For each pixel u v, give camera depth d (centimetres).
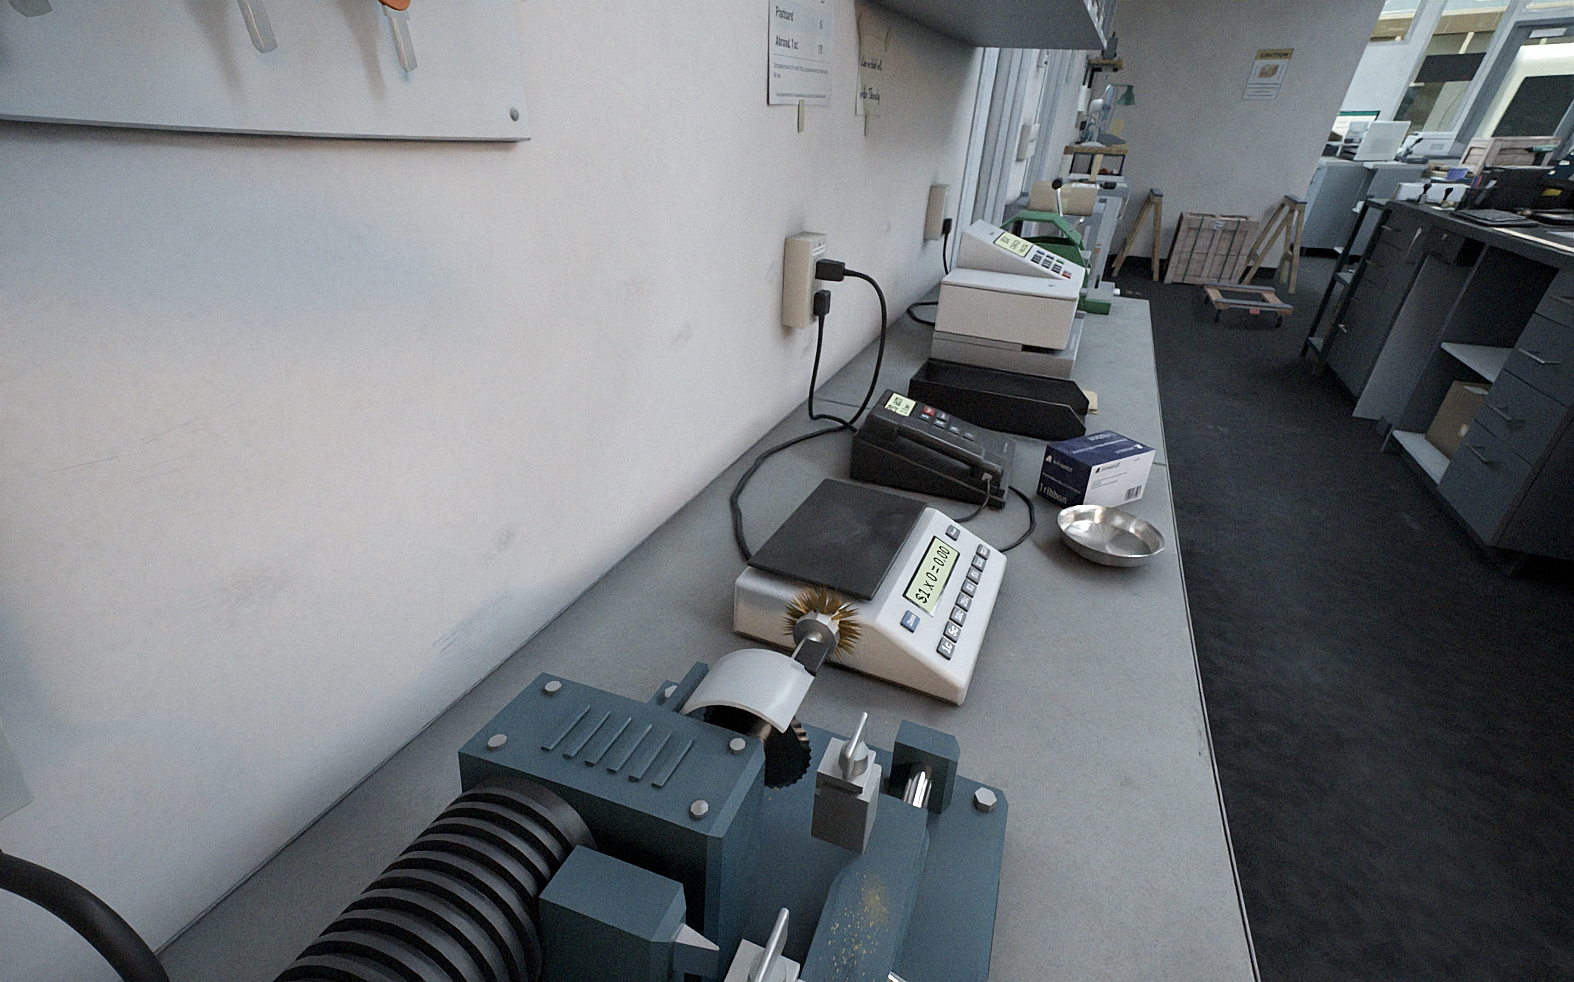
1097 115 746.2
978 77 206.7
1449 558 284.8
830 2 101.6
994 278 144.5
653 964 32.7
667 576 76.2
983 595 72.3
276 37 38.6
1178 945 47.8
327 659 49.0
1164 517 96.1
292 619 46.2
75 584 37.1
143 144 36.0
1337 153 902.1
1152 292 673.9
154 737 41.6
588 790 36.4
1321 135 703.7
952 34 162.5
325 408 45.0
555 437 64.2
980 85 208.1
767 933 42.6
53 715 37.8
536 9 54.3
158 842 43.3
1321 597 254.3
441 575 55.7
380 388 47.9
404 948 31.1
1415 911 160.0
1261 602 248.3
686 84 72.9
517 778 37.4
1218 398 426.8
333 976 30.2
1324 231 860.8
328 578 47.6
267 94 38.6
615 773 37.3
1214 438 372.6
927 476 95.0
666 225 73.9
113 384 36.5
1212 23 698.2
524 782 37.2
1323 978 145.9
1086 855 52.1
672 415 82.4
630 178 67.1
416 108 45.5
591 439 69.1
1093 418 125.9
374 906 32.7
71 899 28.1
